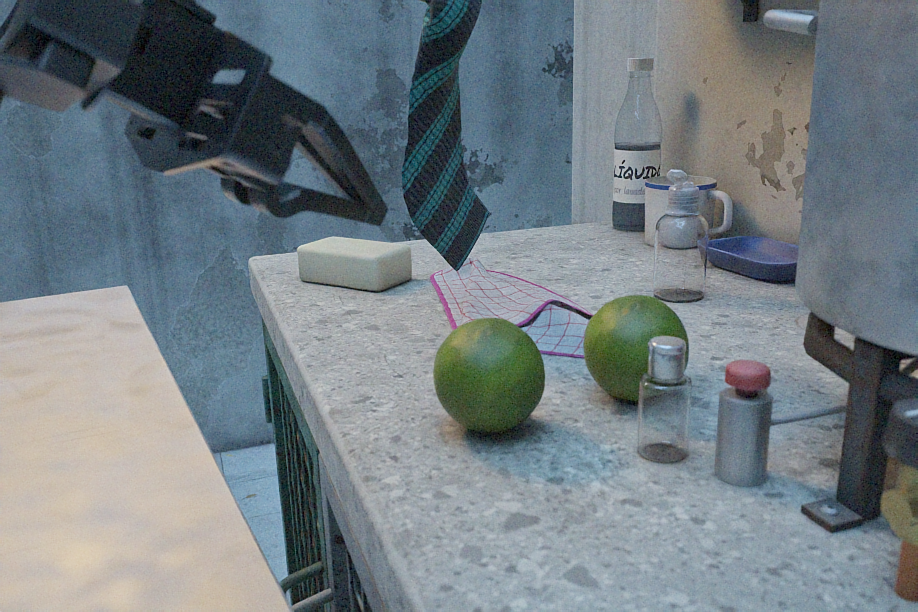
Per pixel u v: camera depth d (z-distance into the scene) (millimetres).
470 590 369
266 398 1012
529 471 473
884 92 360
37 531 417
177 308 2255
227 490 452
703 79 1048
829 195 403
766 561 383
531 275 900
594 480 461
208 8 2087
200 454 495
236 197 387
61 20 289
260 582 370
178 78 337
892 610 347
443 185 688
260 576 375
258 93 296
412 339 704
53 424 543
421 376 621
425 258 992
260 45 2152
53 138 2045
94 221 2126
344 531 556
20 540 409
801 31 455
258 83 295
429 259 986
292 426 916
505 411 490
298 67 2198
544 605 357
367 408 566
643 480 460
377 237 2396
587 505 436
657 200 989
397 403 573
